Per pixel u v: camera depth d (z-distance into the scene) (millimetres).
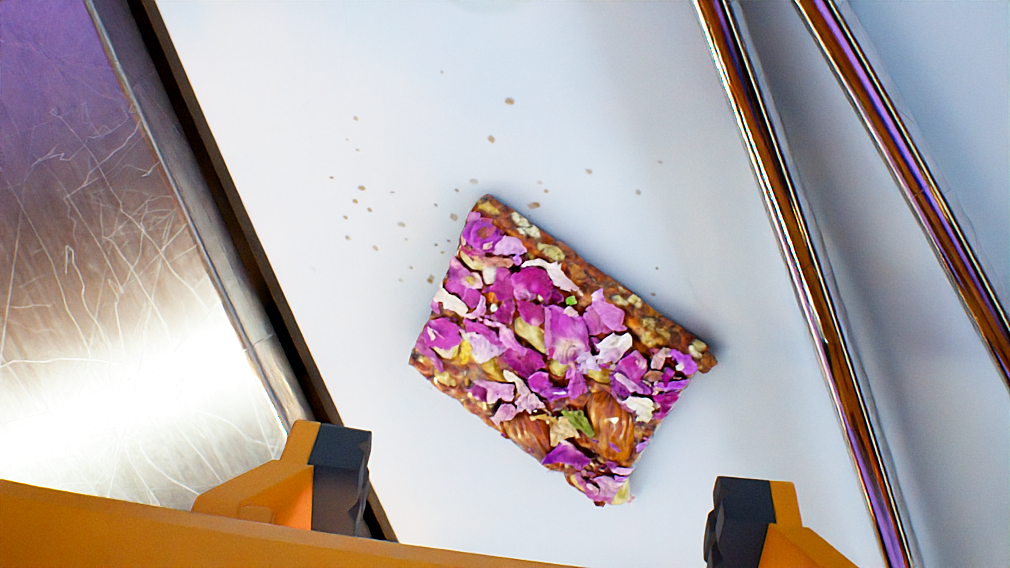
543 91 286
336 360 372
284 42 317
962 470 282
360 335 361
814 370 289
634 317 298
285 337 556
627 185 288
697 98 268
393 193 325
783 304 284
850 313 276
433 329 331
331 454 257
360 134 320
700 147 274
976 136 240
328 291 358
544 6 274
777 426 303
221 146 348
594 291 299
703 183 278
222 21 324
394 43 300
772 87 257
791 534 248
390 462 385
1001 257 251
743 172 271
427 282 336
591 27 271
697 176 278
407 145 315
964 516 289
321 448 259
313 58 315
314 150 331
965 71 235
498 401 333
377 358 362
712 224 282
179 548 212
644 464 332
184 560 209
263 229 358
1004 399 267
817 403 294
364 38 304
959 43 232
